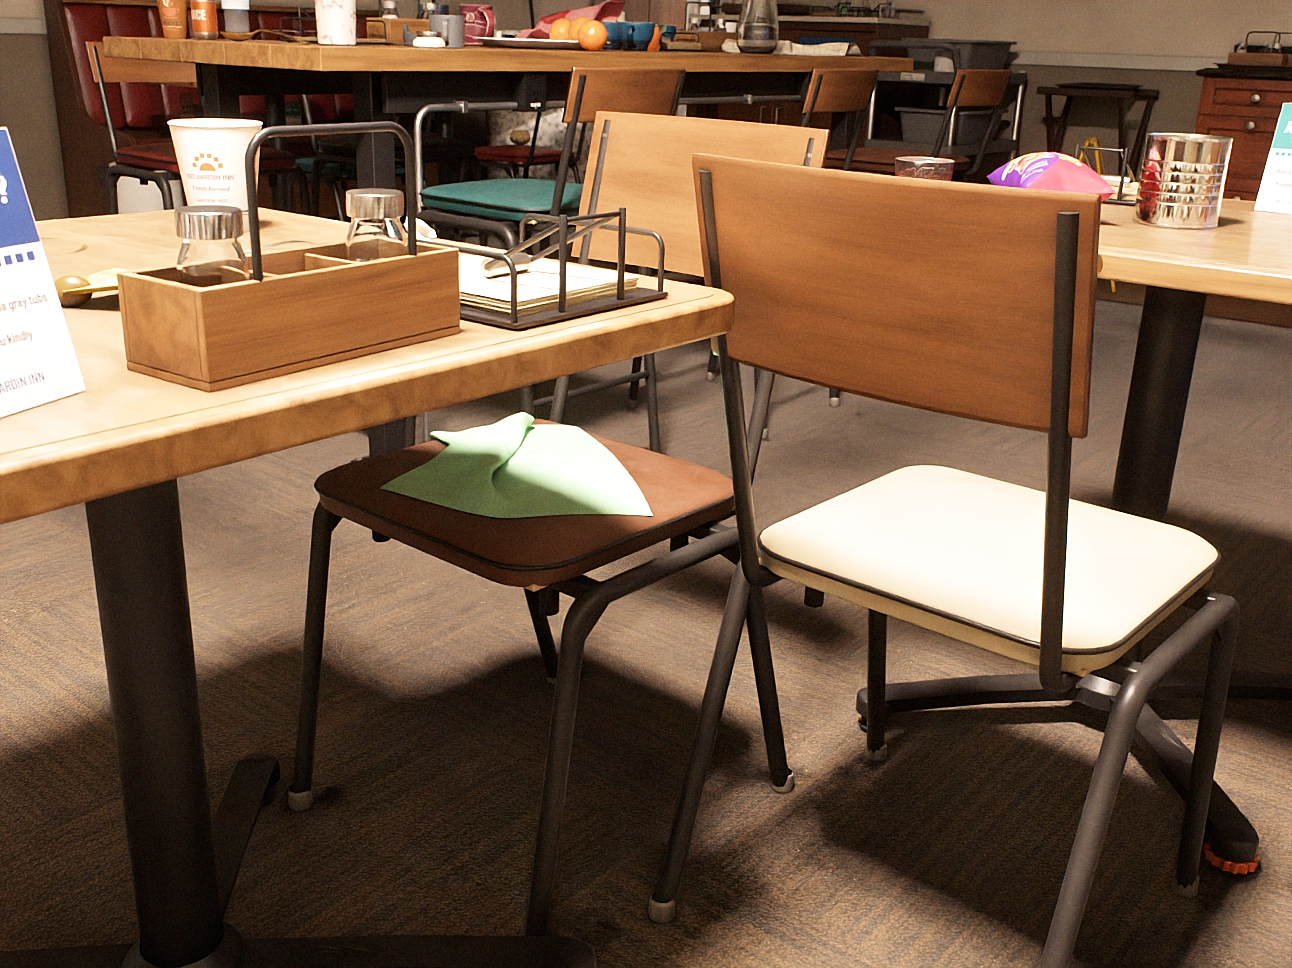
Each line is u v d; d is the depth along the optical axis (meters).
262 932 1.397
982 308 0.964
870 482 1.505
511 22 7.443
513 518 1.332
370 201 0.843
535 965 1.275
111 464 0.652
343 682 1.937
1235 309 5.033
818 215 1.018
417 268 0.852
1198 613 1.274
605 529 1.332
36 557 2.349
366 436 3.110
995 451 3.155
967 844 1.593
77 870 1.489
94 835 1.554
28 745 1.742
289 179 4.908
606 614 2.194
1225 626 1.338
